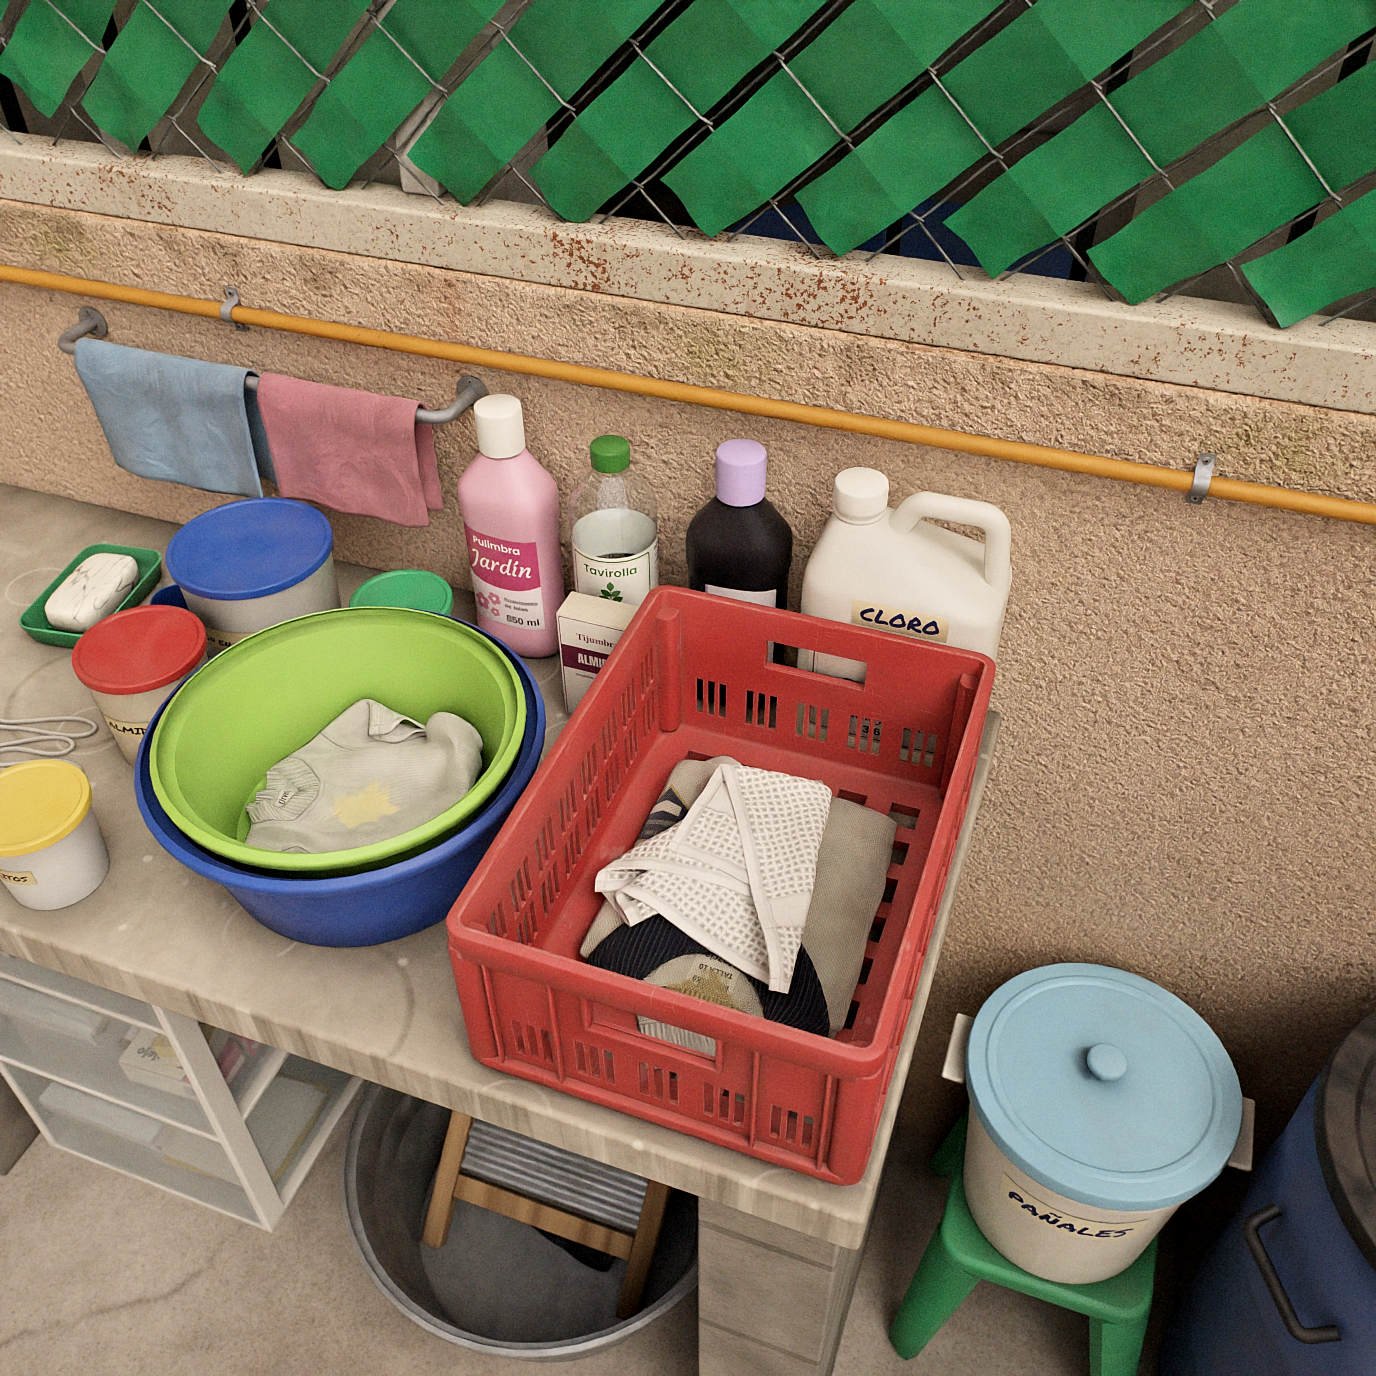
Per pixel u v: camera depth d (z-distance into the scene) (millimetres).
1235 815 1232
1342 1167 1088
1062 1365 1562
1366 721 1115
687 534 1150
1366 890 1235
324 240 1180
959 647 1068
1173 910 1342
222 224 1209
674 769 1142
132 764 1199
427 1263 1658
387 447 1211
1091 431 1032
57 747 1226
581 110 2333
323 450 1243
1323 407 963
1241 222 916
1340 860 1222
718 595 1111
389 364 1241
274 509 1270
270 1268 1660
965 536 1137
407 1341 1592
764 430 1139
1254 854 1255
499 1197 1641
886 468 1120
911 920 854
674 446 1185
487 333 1177
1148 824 1278
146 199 1222
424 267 1160
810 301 1050
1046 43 884
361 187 1168
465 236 1125
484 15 1007
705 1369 1298
